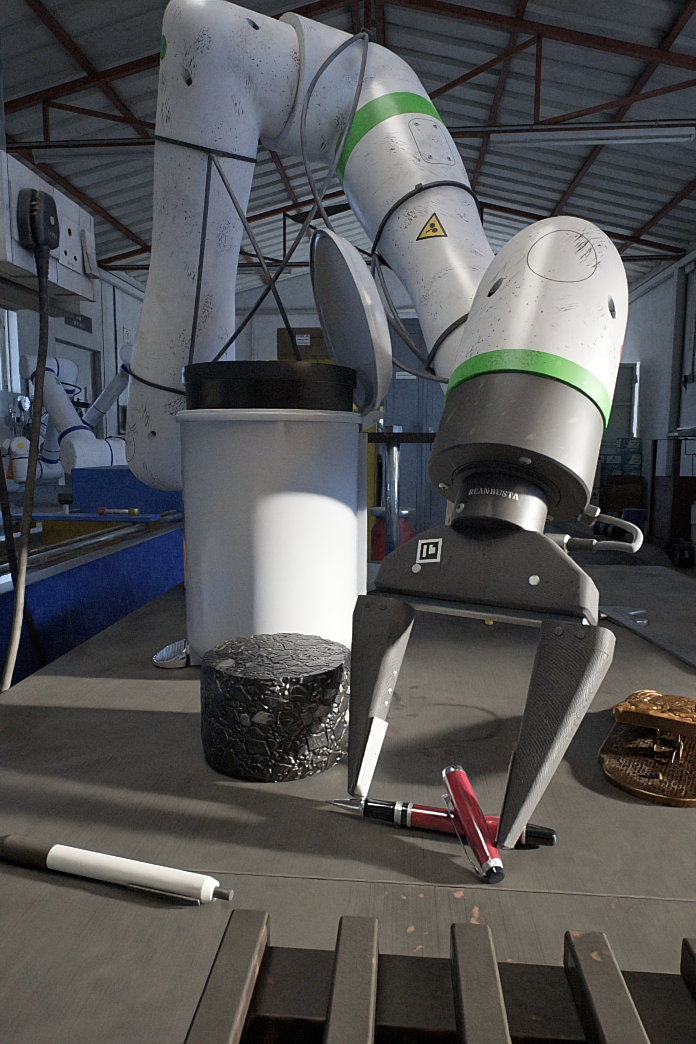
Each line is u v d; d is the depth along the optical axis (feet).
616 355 1.352
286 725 1.268
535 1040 0.560
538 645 1.122
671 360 23.117
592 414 1.268
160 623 2.419
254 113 2.158
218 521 1.783
